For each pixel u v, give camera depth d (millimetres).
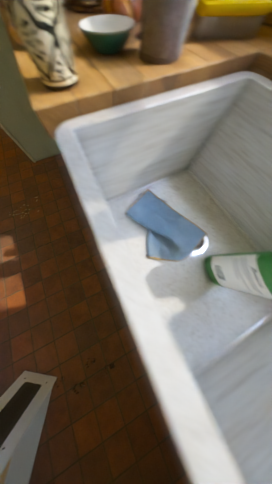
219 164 320
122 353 751
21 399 585
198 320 265
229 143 281
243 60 208
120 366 730
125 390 693
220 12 193
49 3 109
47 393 626
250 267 191
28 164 1327
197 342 251
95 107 174
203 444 66
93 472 592
